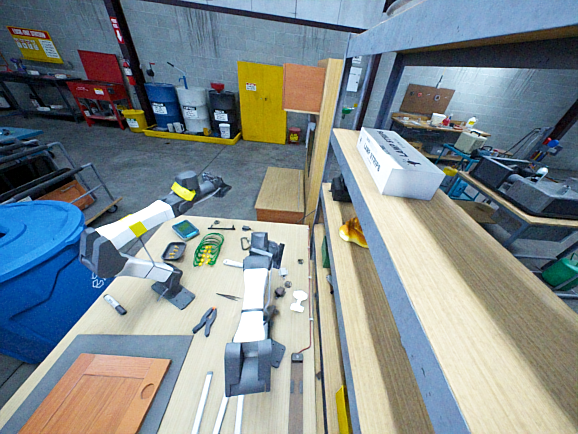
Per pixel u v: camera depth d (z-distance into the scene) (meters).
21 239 0.999
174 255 0.992
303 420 0.586
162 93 4.238
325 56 4.338
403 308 0.261
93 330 0.706
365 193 0.453
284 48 4.251
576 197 1.913
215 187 0.807
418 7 0.286
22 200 1.684
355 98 4.840
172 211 0.669
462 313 0.241
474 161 2.970
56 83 4.126
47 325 1.096
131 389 0.584
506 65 0.374
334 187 0.942
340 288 0.579
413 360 0.233
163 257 0.967
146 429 0.536
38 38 4.121
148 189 2.862
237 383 0.383
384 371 0.429
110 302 0.773
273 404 0.606
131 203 2.575
